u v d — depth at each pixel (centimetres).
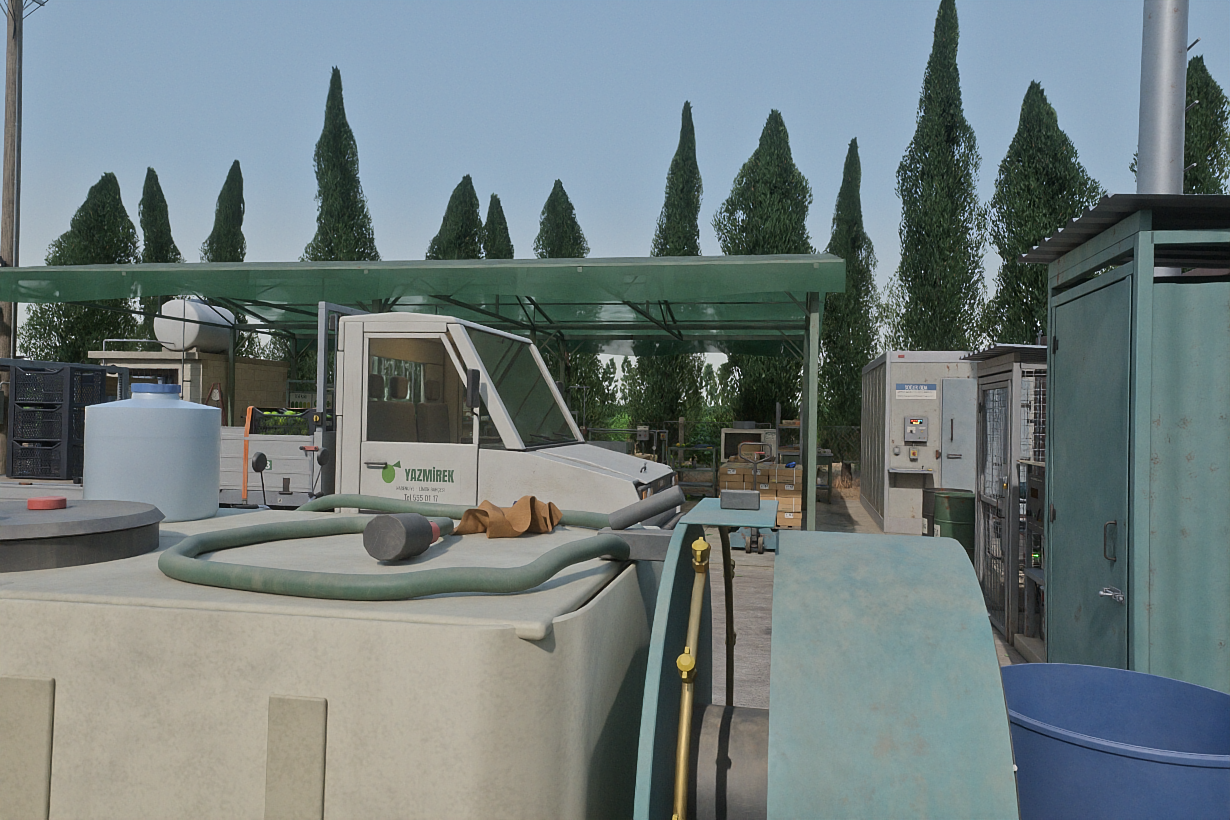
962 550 142.0
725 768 145.7
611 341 1699.2
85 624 121.1
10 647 123.3
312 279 928.2
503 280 885.1
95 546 151.8
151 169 2192.2
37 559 145.4
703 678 182.6
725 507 156.0
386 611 116.7
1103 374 355.7
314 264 1135.0
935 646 121.9
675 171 1932.9
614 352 1698.7
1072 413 393.6
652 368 1926.6
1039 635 579.2
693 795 144.9
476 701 110.9
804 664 122.2
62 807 121.3
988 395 674.2
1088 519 370.7
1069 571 394.9
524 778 112.9
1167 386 319.8
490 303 1534.5
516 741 112.4
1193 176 1693.8
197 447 204.7
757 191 1842.3
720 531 175.6
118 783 119.7
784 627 127.0
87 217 2246.9
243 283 945.1
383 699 112.5
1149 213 320.9
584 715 121.9
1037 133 1713.6
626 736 152.3
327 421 639.9
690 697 119.0
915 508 1145.9
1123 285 336.5
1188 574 319.6
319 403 619.0
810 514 845.9
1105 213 344.9
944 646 121.8
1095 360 365.3
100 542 152.5
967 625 124.0
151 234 2165.6
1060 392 411.7
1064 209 1688.8
